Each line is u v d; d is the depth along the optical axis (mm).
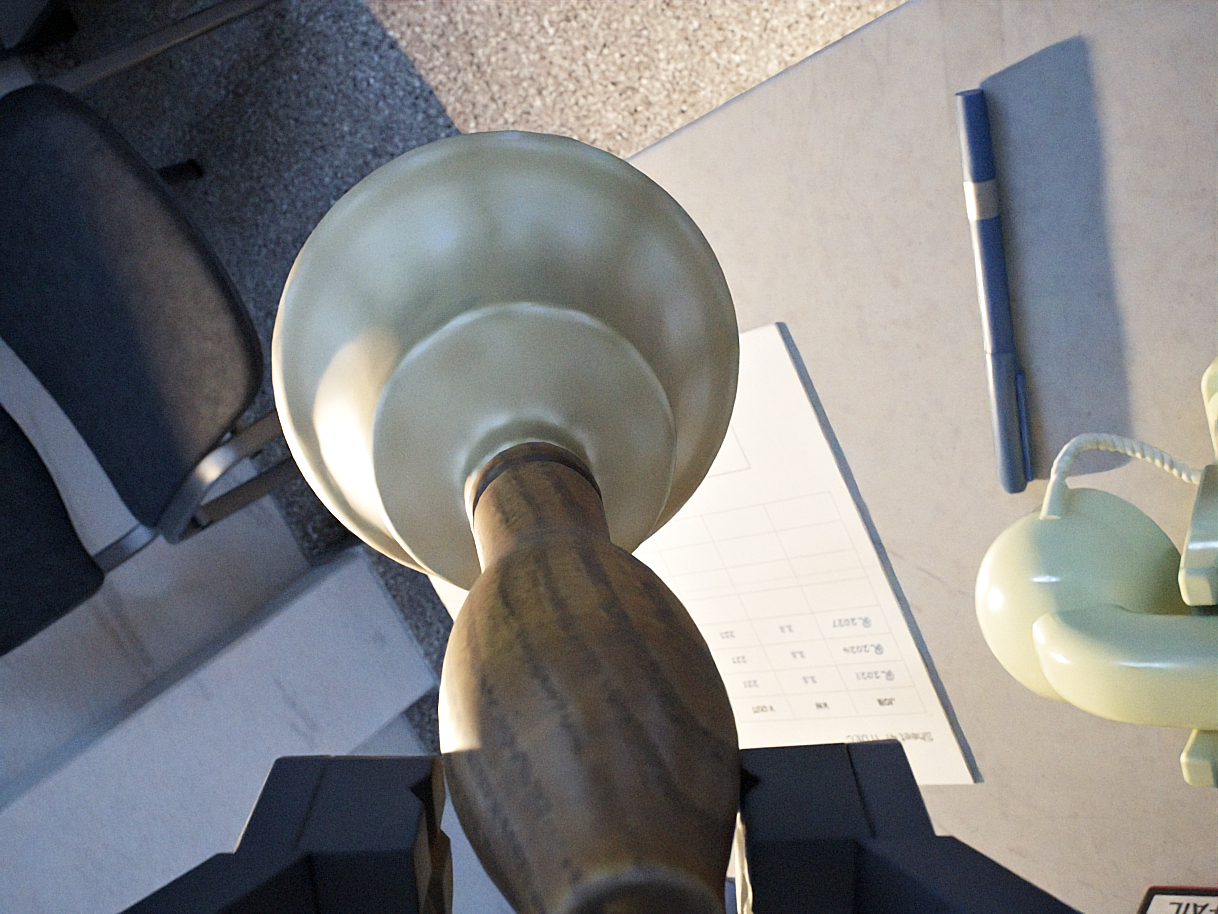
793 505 542
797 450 528
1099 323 431
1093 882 538
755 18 1418
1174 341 418
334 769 116
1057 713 511
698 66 1487
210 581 2141
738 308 516
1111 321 428
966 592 512
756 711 610
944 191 443
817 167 467
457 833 2340
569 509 151
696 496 572
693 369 226
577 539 131
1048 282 435
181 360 1507
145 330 1530
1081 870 539
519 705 104
